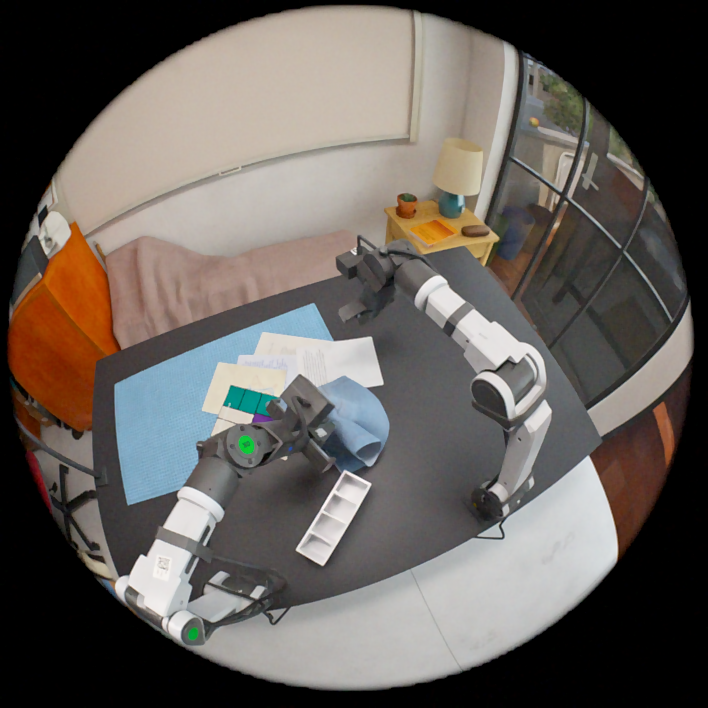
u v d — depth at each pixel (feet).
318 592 1.621
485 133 3.649
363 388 2.340
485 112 3.383
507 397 1.061
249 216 4.267
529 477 1.502
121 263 3.589
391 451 2.186
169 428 2.266
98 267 3.378
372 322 2.834
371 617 3.065
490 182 4.315
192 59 1.807
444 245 4.147
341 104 3.189
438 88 3.320
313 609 3.144
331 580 1.673
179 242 4.080
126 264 3.624
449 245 4.149
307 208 4.555
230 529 1.855
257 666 2.327
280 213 4.444
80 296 2.808
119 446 2.144
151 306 3.582
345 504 1.964
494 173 4.166
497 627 2.681
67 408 3.625
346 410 1.995
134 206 3.126
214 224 4.118
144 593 0.526
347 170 4.219
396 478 2.073
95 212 2.856
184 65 1.836
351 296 3.014
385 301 1.780
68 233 2.384
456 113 3.777
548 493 3.883
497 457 2.113
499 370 1.130
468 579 3.295
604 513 3.452
